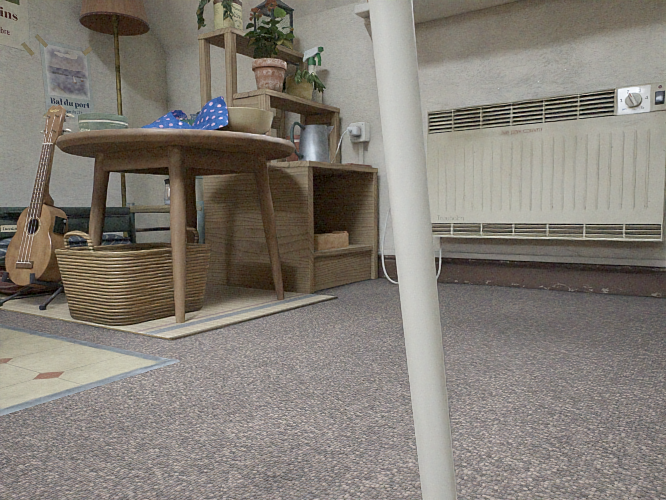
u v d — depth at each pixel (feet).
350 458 1.946
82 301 4.290
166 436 2.158
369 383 2.767
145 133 3.965
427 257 0.675
